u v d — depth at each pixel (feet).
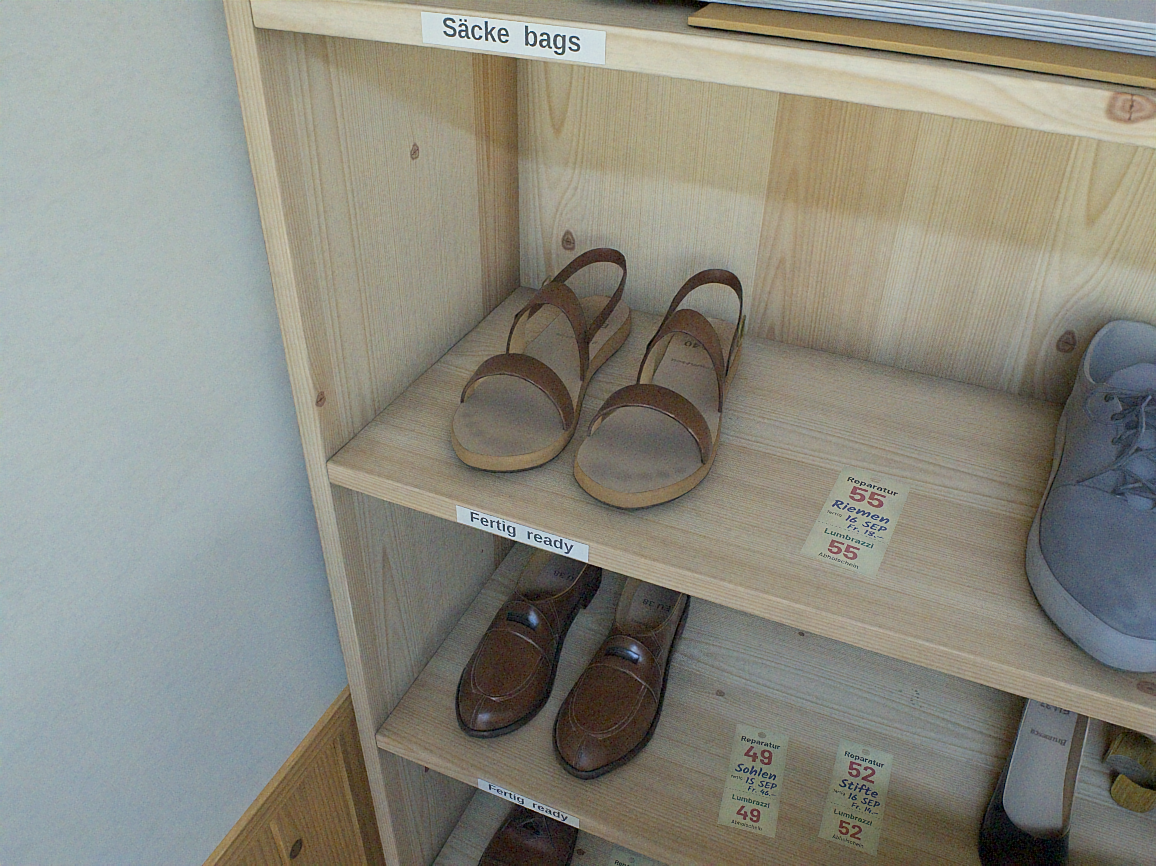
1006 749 2.826
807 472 2.228
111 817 2.048
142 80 1.647
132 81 1.627
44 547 1.703
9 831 1.776
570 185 2.751
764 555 1.986
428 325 2.523
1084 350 2.404
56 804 1.880
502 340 2.715
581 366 2.416
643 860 3.611
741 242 2.632
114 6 1.551
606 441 2.232
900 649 1.821
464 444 2.181
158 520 1.971
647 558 1.971
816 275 2.595
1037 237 2.303
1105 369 2.377
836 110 2.336
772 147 2.452
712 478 2.201
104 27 1.544
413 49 2.128
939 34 1.346
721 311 2.776
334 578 2.466
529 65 2.599
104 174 1.624
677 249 2.724
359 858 3.336
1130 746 2.775
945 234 2.392
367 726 2.822
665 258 2.756
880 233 2.459
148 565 1.975
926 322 2.539
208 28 1.757
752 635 3.198
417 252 2.375
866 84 1.295
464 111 2.413
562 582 3.272
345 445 2.277
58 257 1.579
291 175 1.850
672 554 1.982
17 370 1.559
